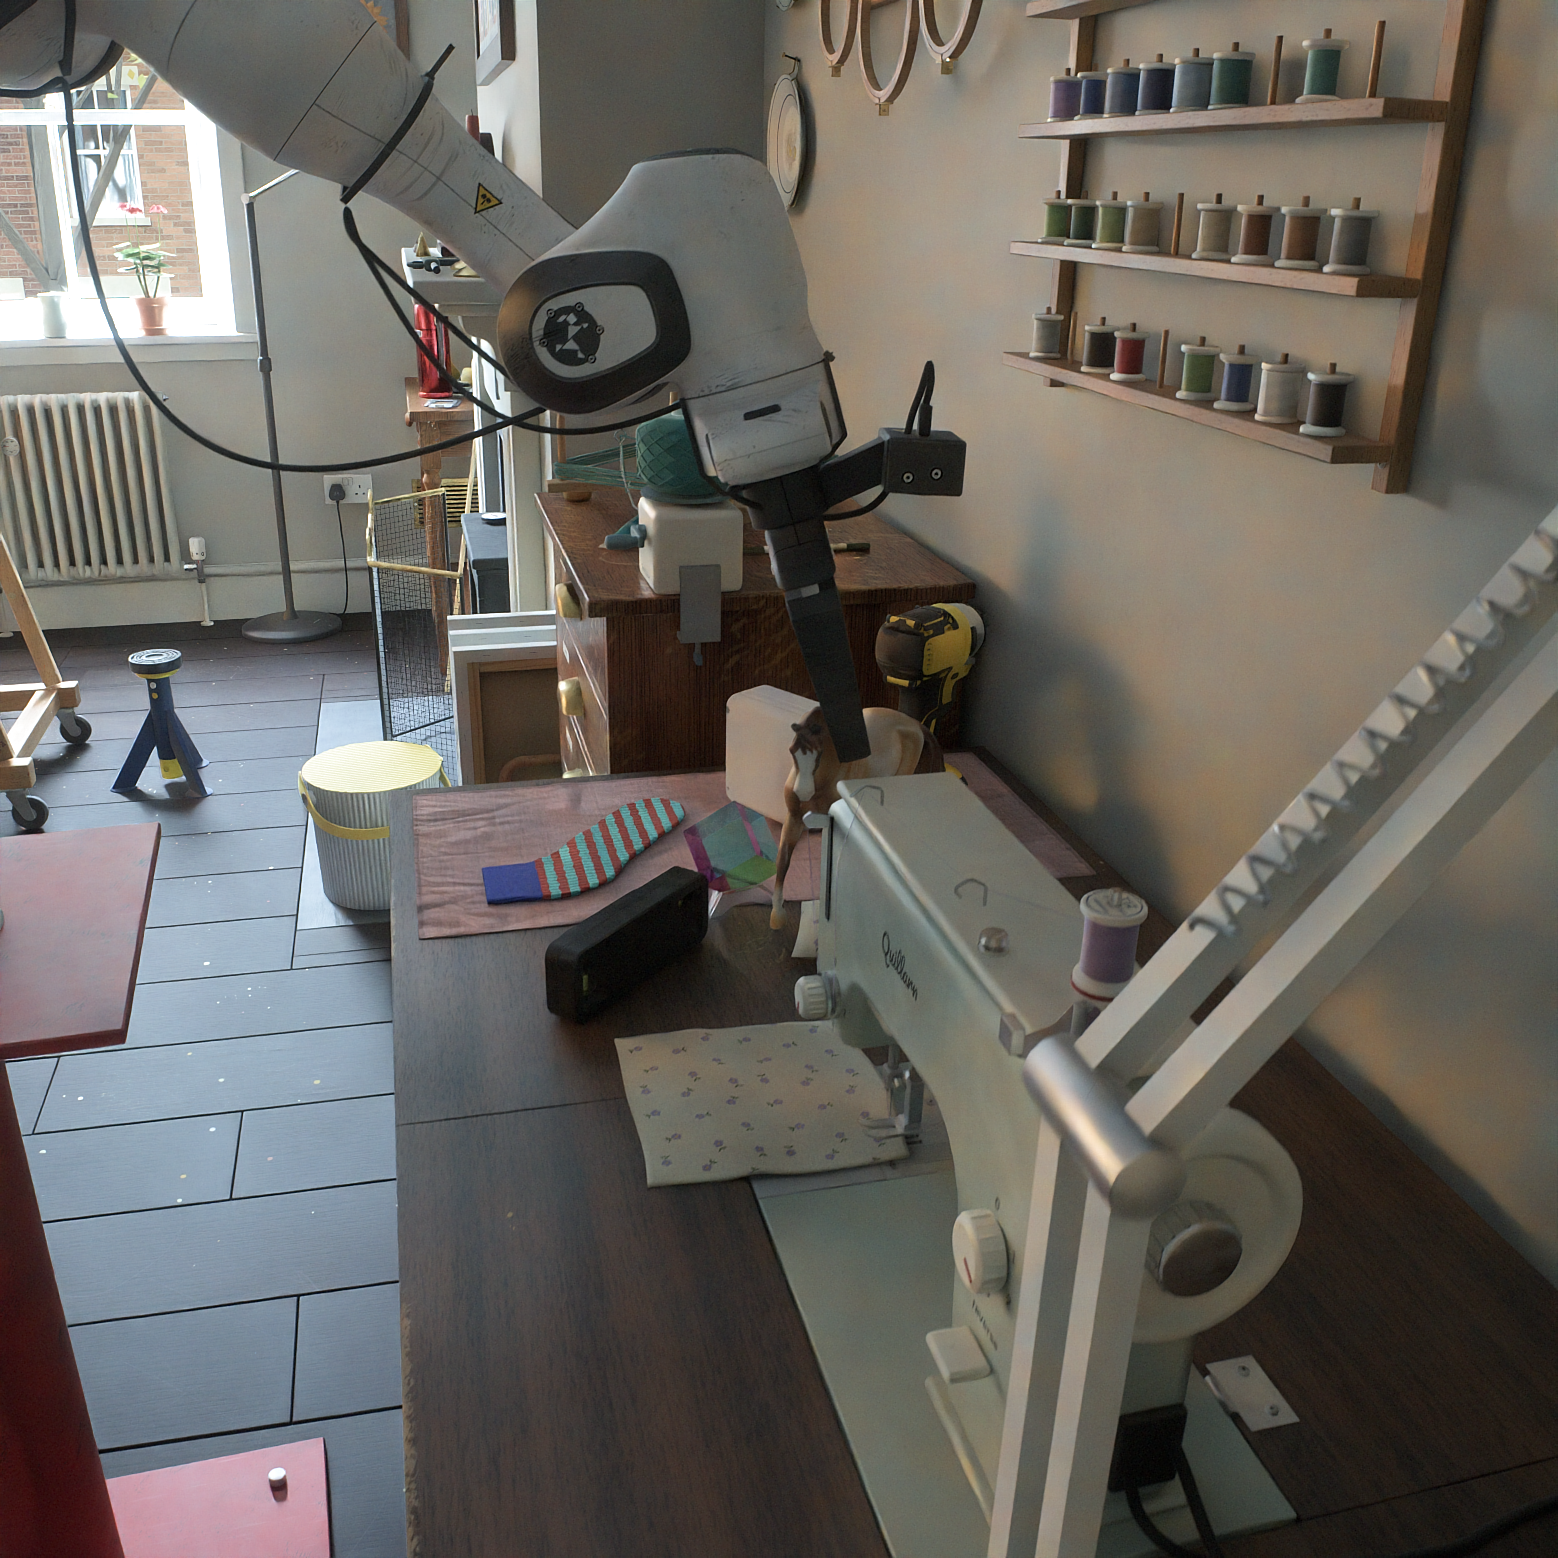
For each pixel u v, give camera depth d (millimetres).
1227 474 1054
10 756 2993
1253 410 970
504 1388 683
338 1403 1631
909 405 1701
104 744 3529
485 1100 901
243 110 767
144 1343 1707
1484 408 793
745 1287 751
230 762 3432
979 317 1477
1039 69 1294
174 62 760
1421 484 850
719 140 2234
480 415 3418
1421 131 821
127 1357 1685
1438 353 825
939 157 1545
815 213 2007
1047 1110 280
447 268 2618
